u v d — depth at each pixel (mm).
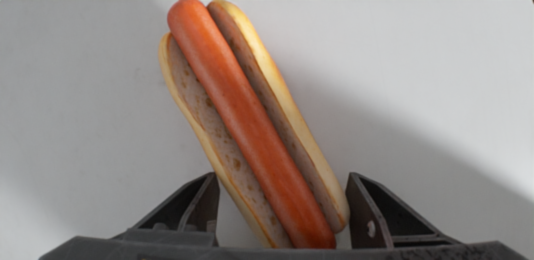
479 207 135
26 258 163
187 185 111
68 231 157
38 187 156
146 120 146
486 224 135
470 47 129
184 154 146
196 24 100
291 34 136
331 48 135
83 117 150
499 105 129
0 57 152
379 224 80
